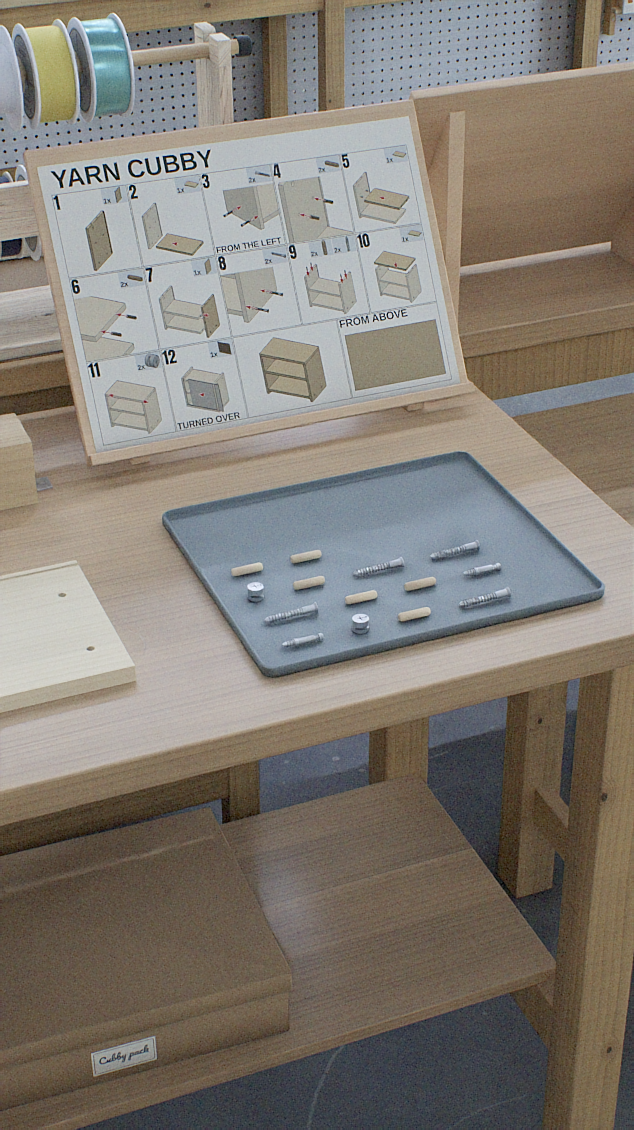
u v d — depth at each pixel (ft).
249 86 13.657
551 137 6.942
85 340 5.990
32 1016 6.058
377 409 6.282
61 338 5.986
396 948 6.737
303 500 5.869
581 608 5.309
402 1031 7.638
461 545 5.611
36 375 6.551
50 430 6.343
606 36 14.628
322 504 5.844
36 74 6.025
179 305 6.096
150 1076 6.208
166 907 6.514
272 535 5.676
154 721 4.847
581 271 7.562
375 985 6.572
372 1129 7.186
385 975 6.616
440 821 7.371
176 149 6.094
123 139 6.037
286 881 7.065
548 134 6.919
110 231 6.019
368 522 5.740
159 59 6.315
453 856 7.183
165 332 6.079
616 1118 7.221
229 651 5.133
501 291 7.385
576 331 7.230
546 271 7.566
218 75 6.322
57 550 5.629
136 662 5.090
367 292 6.318
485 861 8.572
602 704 5.538
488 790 9.035
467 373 7.348
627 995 6.245
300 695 4.943
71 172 5.977
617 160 7.232
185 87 13.465
